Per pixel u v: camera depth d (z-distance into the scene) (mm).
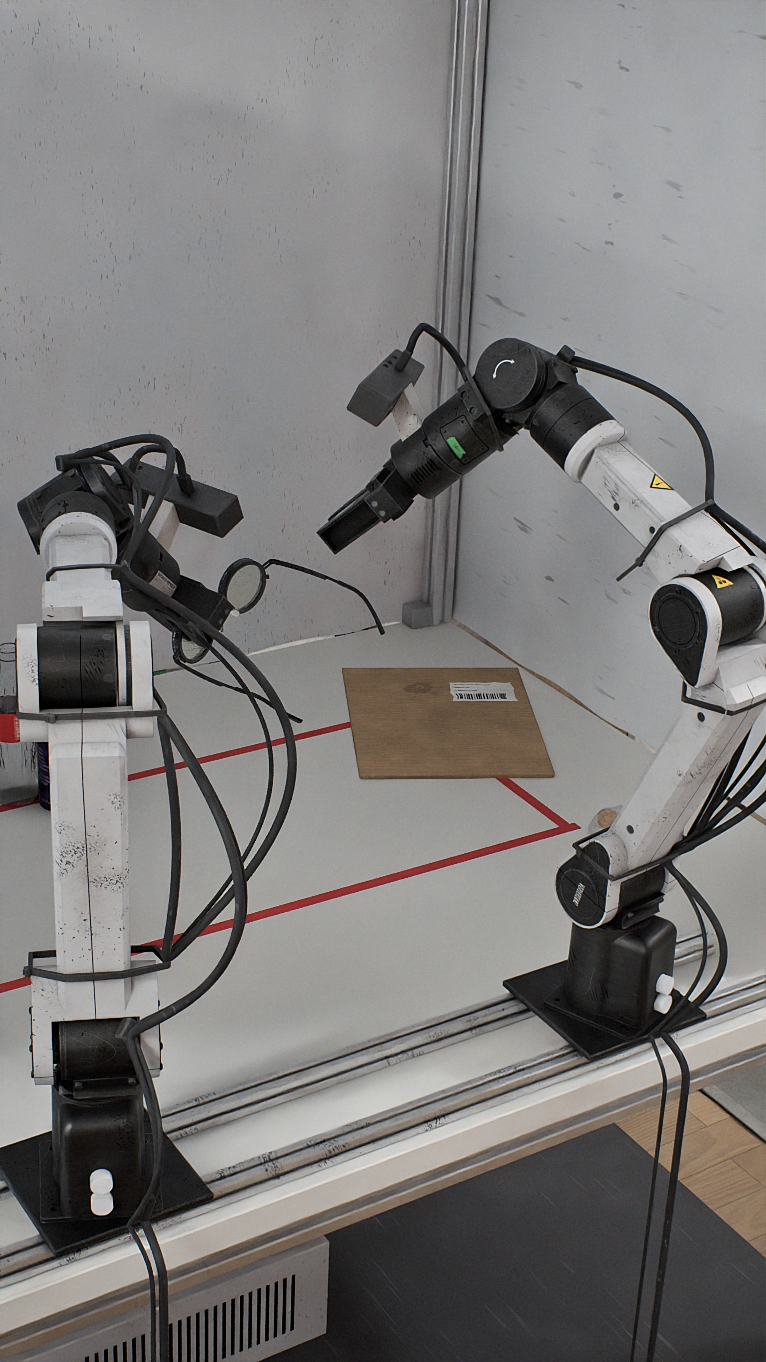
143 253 2143
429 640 2481
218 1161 1553
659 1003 1690
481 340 2369
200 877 1941
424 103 2259
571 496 2277
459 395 1616
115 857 1353
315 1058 1646
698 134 1969
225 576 1761
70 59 2017
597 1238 2231
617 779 2162
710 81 1938
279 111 2163
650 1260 2202
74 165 2064
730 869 1995
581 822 2071
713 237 1977
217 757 2172
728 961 1841
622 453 1553
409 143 2267
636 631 2216
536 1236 2230
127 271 2140
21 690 1325
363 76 2203
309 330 2295
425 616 2511
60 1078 1451
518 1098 1641
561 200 2177
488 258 2323
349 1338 2076
